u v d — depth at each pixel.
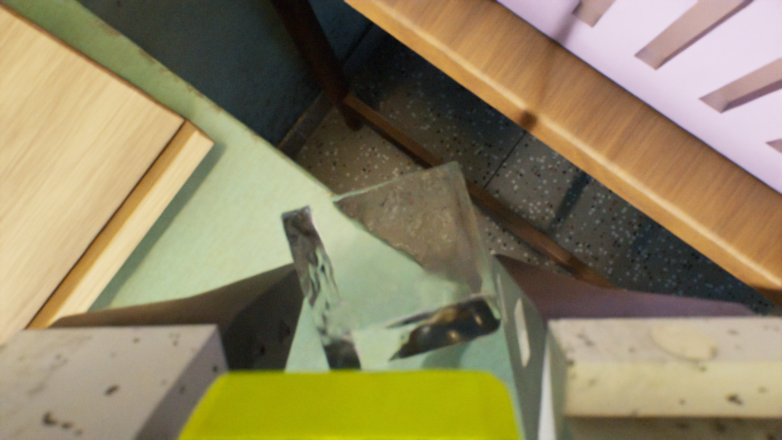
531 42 0.192
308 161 1.008
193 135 0.214
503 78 0.192
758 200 0.185
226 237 0.234
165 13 0.456
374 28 0.931
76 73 0.181
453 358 0.226
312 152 1.009
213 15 0.516
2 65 0.166
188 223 0.236
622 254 0.967
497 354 0.225
